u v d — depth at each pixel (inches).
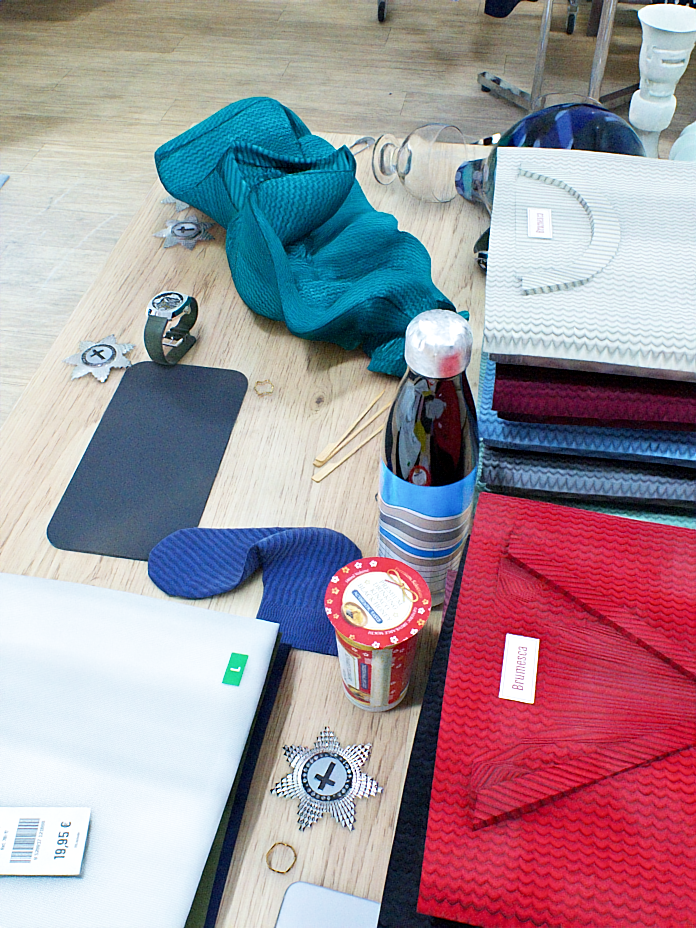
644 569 21.23
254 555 28.45
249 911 22.25
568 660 19.47
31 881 20.08
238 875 22.85
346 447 33.18
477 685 19.02
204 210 39.31
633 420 25.20
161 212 44.22
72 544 29.99
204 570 29.23
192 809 21.16
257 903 22.38
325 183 35.49
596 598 20.40
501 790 17.35
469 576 21.07
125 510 30.99
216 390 35.13
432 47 136.90
